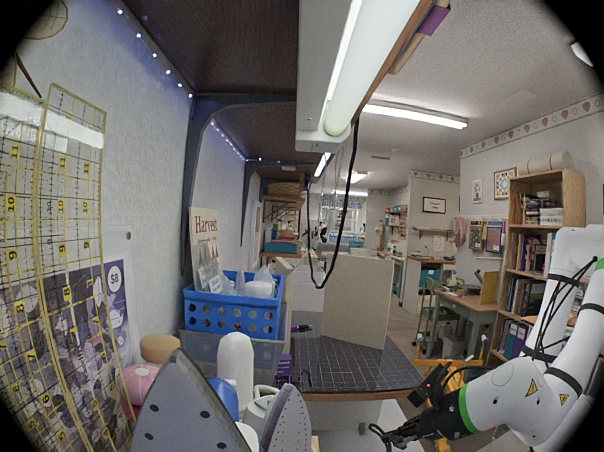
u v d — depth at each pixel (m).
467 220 3.000
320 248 10.944
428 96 1.971
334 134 0.491
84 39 0.156
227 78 0.392
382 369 0.706
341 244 10.950
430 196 4.857
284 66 0.354
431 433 0.426
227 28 0.261
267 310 0.435
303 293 1.295
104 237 0.238
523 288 1.731
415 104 2.172
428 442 1.469
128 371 0.212
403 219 7.005
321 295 1.297
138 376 0.207
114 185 0.257
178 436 0.076
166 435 0.076
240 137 0.732
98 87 0.198
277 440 0.214
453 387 1.389
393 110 2.214
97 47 0.177
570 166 1.343
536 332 0.560
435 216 4.875
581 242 0.475
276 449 0.214
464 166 3.093
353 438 0.726
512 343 1.707
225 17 0.240
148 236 0.347
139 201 0.316
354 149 0.614
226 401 0.147
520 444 0.528
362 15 0.182
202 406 0.077
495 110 1.906
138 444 0.074
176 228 0.444
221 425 0.078
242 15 0.238
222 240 0.770
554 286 0.545
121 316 0.262
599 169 1.141
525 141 1.957
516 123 2.024
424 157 3.911
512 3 0.730
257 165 1.027
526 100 1.556
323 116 0.504
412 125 2.694
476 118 2.175
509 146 2.204
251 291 0.443
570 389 0.306
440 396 0.444
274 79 0.396
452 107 2.074
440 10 0.215
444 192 4.857
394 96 2.088
